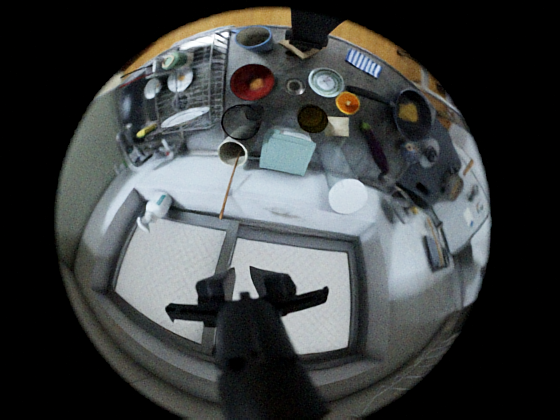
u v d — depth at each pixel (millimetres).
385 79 122
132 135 336
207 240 369
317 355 231
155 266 292
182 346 179
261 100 287
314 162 451
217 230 392
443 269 272
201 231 382
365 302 298
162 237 347
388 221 373
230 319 76
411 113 166
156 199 316
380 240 315
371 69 115
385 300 230
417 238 355
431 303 187
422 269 273
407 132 234
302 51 128
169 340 177
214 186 355
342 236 430
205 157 435
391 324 177
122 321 116
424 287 231
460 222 239
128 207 310
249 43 112
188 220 388
